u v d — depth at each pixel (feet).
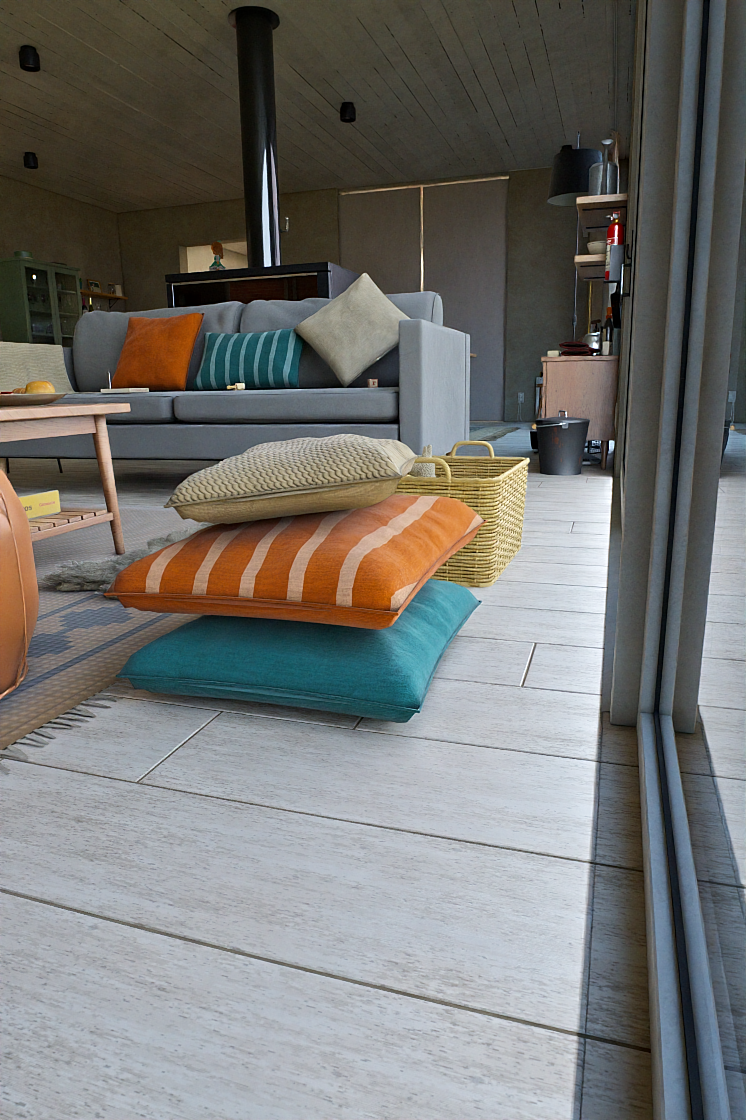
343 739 3.144
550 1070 1.589
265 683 3.248
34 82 18.250
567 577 5.708
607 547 6.723
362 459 3.201
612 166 12.115
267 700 3.310
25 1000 1.792
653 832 2.205
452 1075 1.583
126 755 3.030
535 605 5.002
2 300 26.217
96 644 4.296
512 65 17.953
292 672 3.224
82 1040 1.679
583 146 24.270
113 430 10.271
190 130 22.117
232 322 11.580
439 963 1.904
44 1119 1.486
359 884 2.219
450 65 17.901
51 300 27.186
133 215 32.021
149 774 2.876
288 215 29.888
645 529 2.986
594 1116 1.480
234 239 30.866
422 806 2.630
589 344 13.358
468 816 2.563
